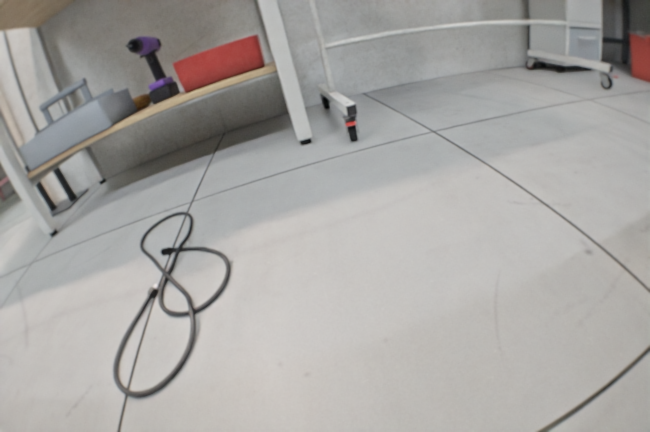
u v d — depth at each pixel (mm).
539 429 163
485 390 204
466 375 219
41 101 840
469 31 1076
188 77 667
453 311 276
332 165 619
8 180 1974
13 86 753
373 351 262
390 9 985
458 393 209
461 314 270
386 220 423
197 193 669
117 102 680
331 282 348
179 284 391
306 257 395
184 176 802
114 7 759
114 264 491
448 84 1045
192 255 457
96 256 536
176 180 793
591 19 833
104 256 527
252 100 1086
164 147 1101
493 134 591
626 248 264
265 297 349
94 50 820
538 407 177
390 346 262
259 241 449
